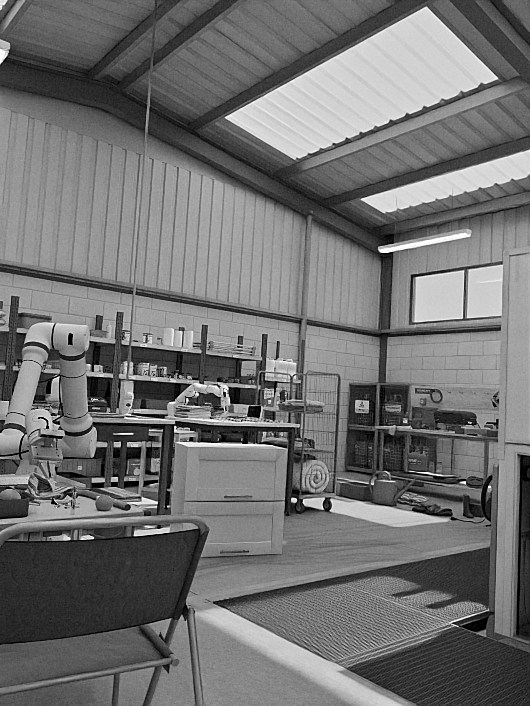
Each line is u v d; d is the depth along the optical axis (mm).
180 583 1598
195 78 7500
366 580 3898
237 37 6634
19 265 6917
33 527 1316
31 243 7178
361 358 10782
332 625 3056
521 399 3105
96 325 7564
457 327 9744
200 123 8316
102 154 7779
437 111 7246
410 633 3006
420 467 8926
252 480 4389
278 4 6054
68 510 2017
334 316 10437
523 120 7227
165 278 8327
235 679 2399
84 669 1499
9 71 6911
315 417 10024
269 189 9360
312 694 2312
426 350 10302
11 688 1381
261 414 6223
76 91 7414
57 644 1579
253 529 4373
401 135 7689
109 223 7818
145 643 1680
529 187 8730
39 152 7264
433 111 7291
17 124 7107
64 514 1948
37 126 7256
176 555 1541
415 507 6705
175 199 8479
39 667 1481
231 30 6541
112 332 7756
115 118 7918
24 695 2178
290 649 2722
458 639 2972
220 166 8740
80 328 2760
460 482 7977
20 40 6799
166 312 8268
